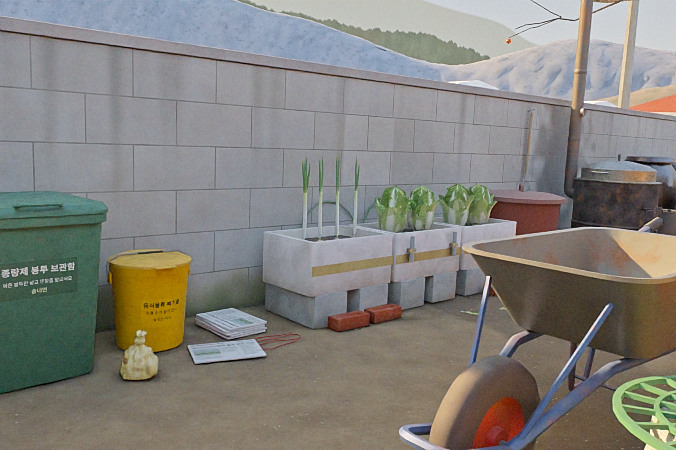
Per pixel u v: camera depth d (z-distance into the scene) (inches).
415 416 75.75
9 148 89.55
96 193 98.79
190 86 107.16
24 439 66.24
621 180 169.12
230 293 118.36
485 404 51.63
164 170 106.01
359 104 134.15
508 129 173.02
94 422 70.34
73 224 79.11
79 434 67.52
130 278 90.99
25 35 88.99
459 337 107.73
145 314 92.05
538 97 180.21
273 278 114.05
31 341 78.16
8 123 89.03
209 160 111.55
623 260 81.20
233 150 114.61
